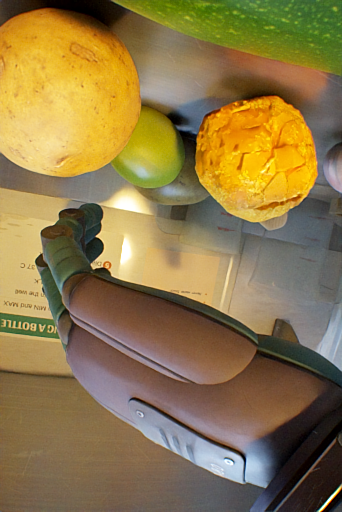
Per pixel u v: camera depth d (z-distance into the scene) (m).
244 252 0.579
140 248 0.533
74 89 0.102
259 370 0.077
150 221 0.528
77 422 0.436
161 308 0.089
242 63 0.143
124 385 0.096
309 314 0.640
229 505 0.339
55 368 0.540
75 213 0.148
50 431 0.406
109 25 0.129
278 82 0.154
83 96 0.104
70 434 0.409
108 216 0.511
